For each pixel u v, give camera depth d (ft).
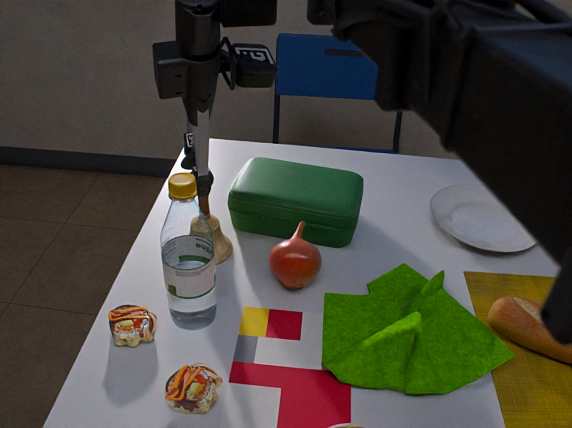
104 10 6.239
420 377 1.916
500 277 2.506
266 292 2.383
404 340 2.036
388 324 2.182
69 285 5.654
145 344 2.095
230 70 1.813
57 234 6.388
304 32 6.193
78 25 6.376
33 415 4.284
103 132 7.257
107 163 7.549
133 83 6.782
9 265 5.862
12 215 6.668
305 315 2.260
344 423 1.821
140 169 7.555
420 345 1.987
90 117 7.135
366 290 2.419
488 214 2.949
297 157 3.431
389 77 0.674
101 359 2.016
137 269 2.469
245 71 1.828
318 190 2.666
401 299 2.257
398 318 2.172
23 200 6.964
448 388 1.955
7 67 6.793
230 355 2.072
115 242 6.319
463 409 1.888
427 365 1.946
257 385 1.946
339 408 1.874
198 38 1.605
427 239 2.759
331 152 3.508
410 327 2.040
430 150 6.939
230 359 2.055
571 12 5.701
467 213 2.948
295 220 2.596
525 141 0.438
